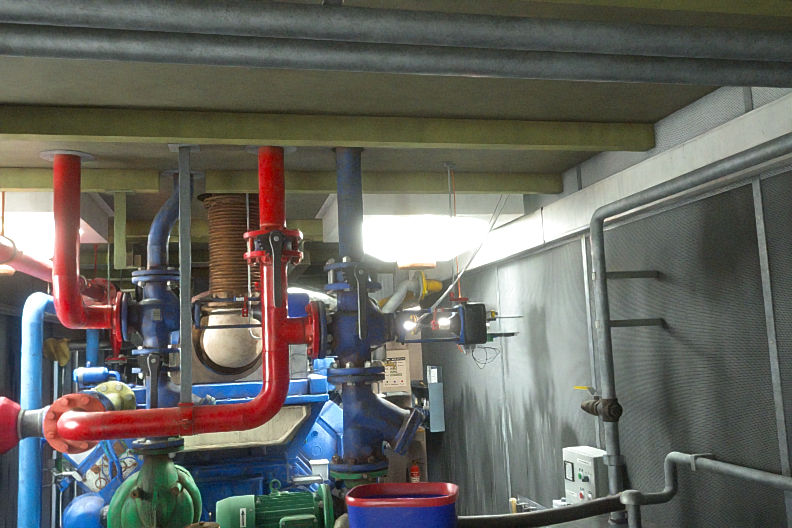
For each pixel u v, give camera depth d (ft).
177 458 13.641
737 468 6.557
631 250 8.569
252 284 10.699
